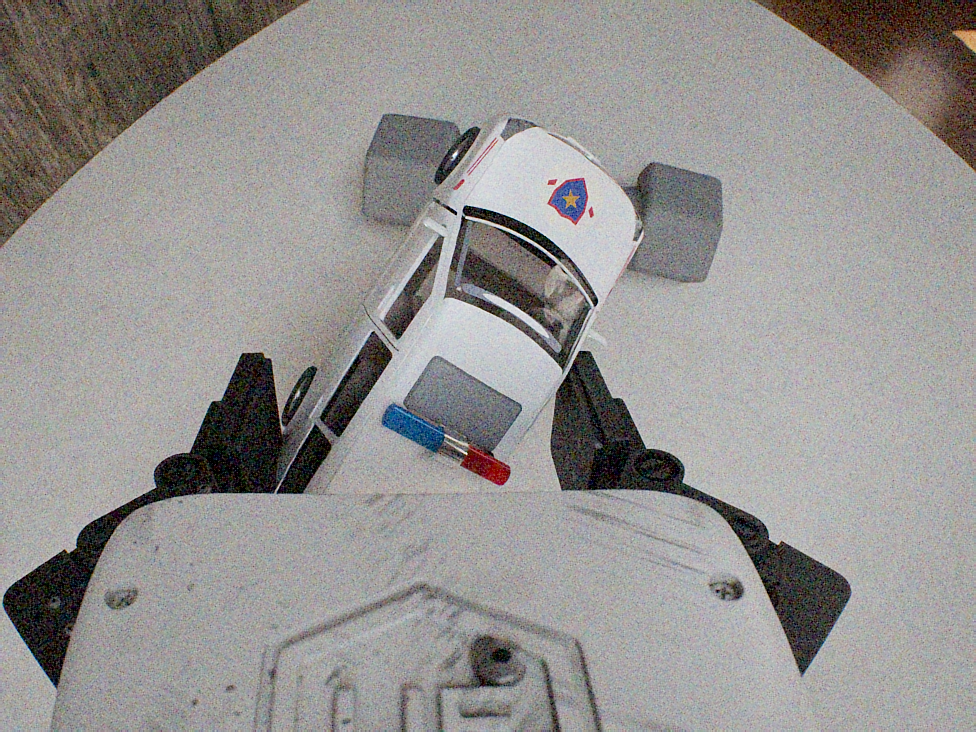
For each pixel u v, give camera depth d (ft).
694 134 1.479
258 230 1.313
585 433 0.459
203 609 0.239
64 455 1.101
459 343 0.460
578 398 0.480
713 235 1.130
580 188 0.507
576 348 0.512
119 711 0.190
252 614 0.240
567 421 0.515
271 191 1.353
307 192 1.355
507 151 0.484
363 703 0.212
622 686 0.221
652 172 1.159
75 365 1.175
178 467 0.397
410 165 1.139
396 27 1.585
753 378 1.235
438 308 0.454
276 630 0.234
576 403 0.486
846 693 0.990
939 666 1.000
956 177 1.535
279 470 0.520
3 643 0.933
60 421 1.127
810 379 1.241
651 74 1.557
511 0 1.655
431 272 0.511
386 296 0.491
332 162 1.389
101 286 1.249
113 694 0.196
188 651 0.220
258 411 0.467
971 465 1.179
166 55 1.375
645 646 0.238
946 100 5.476
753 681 0.223
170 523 0.281
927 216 1.453
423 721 0.203
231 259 1.284
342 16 1.603
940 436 1.204
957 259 1.405
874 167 1.501
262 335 1.221
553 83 1.517
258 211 1.332
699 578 0.273
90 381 1.164
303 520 0.291
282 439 0.546
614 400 0.519
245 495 0.303
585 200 0.511
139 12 1.204
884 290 1.342
